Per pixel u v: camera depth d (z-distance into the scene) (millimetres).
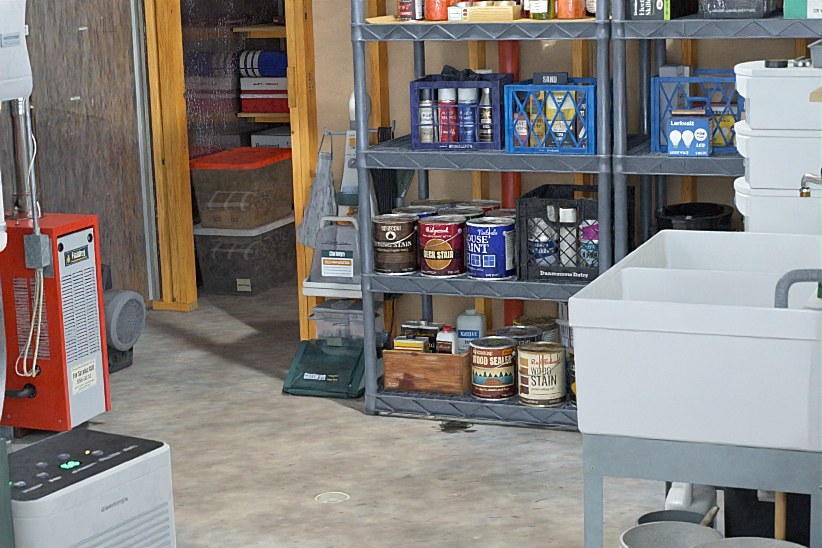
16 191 5707
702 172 5307
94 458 3187
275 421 5882
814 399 3557
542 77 5709
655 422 3705
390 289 5800
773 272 4420
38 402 5685
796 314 3525
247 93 8422
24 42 4810
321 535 4735
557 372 5671
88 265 5747
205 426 5848
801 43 5801
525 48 6274
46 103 6885
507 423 5764
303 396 6194
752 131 4442
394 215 5904
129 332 6670
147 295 7718
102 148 7304
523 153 5546
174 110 7517
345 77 6574
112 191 7395
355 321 6260
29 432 5822
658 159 5352
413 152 5658
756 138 4441
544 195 5866
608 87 5372
